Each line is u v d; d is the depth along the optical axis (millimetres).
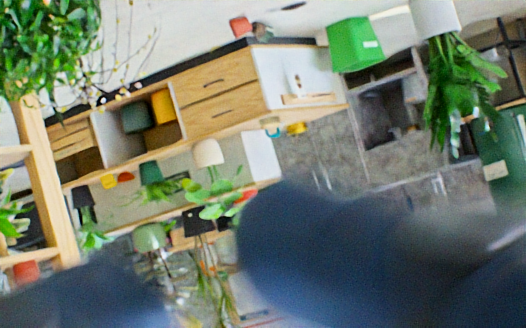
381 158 9651
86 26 3937
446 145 9539
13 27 3763
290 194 130
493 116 7676
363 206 126
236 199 7554
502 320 106
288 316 129
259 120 7288
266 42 7069
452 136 7624
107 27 6103
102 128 7883
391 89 10190
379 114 10116
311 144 9944
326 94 7618
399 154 9572
